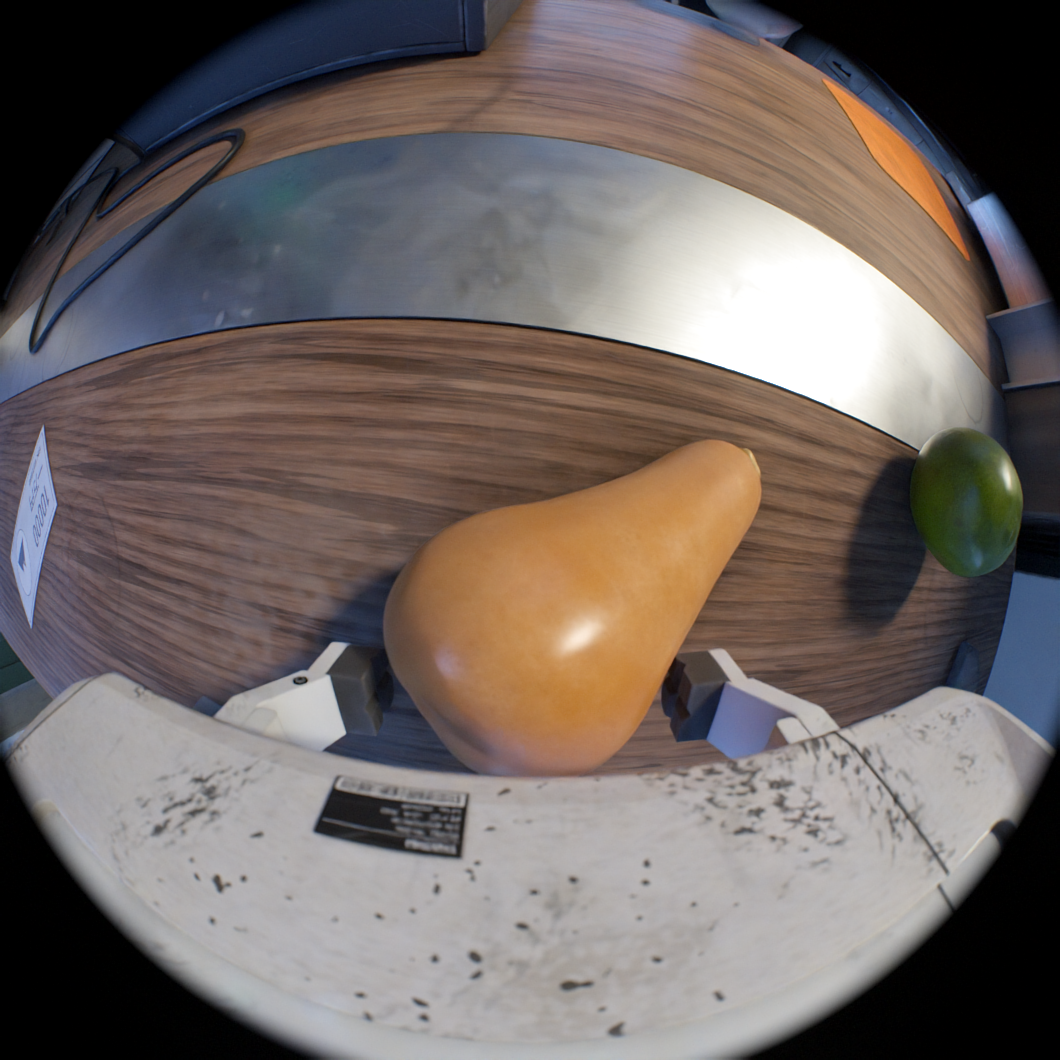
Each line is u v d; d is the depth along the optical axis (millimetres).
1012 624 178
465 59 108
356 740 131
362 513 125
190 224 107
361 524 126
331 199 114
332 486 124
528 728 63
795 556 135
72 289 96
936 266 133
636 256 123
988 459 75
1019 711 124
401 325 121
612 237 122
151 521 120
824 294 128
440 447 125
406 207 117
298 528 124
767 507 133
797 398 131
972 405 139
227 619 125
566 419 127
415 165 115
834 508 135
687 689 80
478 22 75
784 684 139
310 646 127
